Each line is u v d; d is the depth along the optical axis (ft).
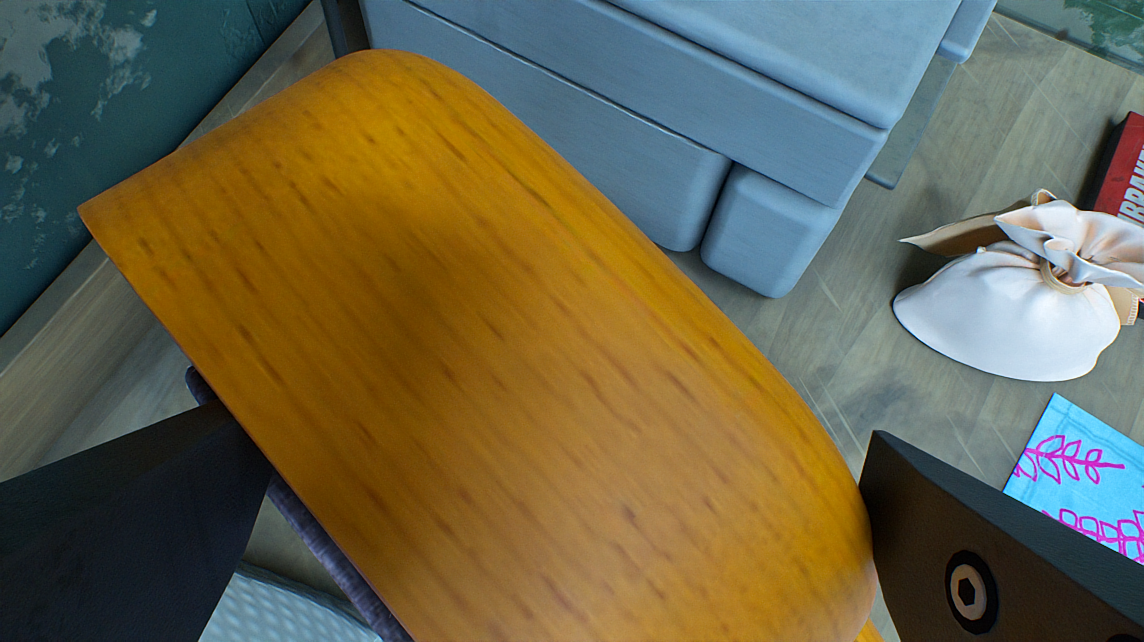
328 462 0.297
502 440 0.307
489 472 0.302
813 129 0.987
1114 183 1.465
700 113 1.067
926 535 0.315
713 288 1.411
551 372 0.319
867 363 1.369
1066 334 1.223
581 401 0.316
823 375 1.359
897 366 1.369
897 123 1.221
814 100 0.961
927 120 1.227
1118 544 1.269
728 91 1.008
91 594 0.241
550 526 0.299
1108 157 1.503
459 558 0.291
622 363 0.324
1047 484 1.300
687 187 1.215
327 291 0.325
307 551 1.224
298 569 1.214
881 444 0.357
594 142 1.244
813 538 0.327
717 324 0.344
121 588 0.255
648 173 1.237
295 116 0.376
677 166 1.186
